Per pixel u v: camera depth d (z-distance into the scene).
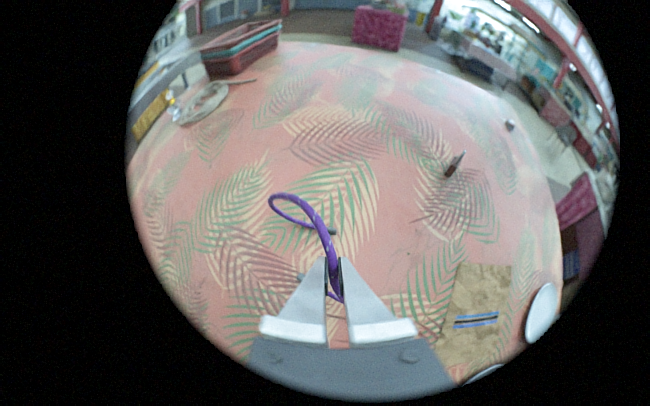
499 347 0.106
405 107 0.484
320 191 0.292
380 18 2.861
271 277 0.186
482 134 0.483
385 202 0.300
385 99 0.492
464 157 0.403
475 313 0.176
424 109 0.497
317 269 0.098
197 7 4.230
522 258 0.244
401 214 0.291
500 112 0.628
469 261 0.245
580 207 0.729
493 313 0.169
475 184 0.356
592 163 3.066
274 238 0.226
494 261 0.244
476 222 0.297
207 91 0.407
